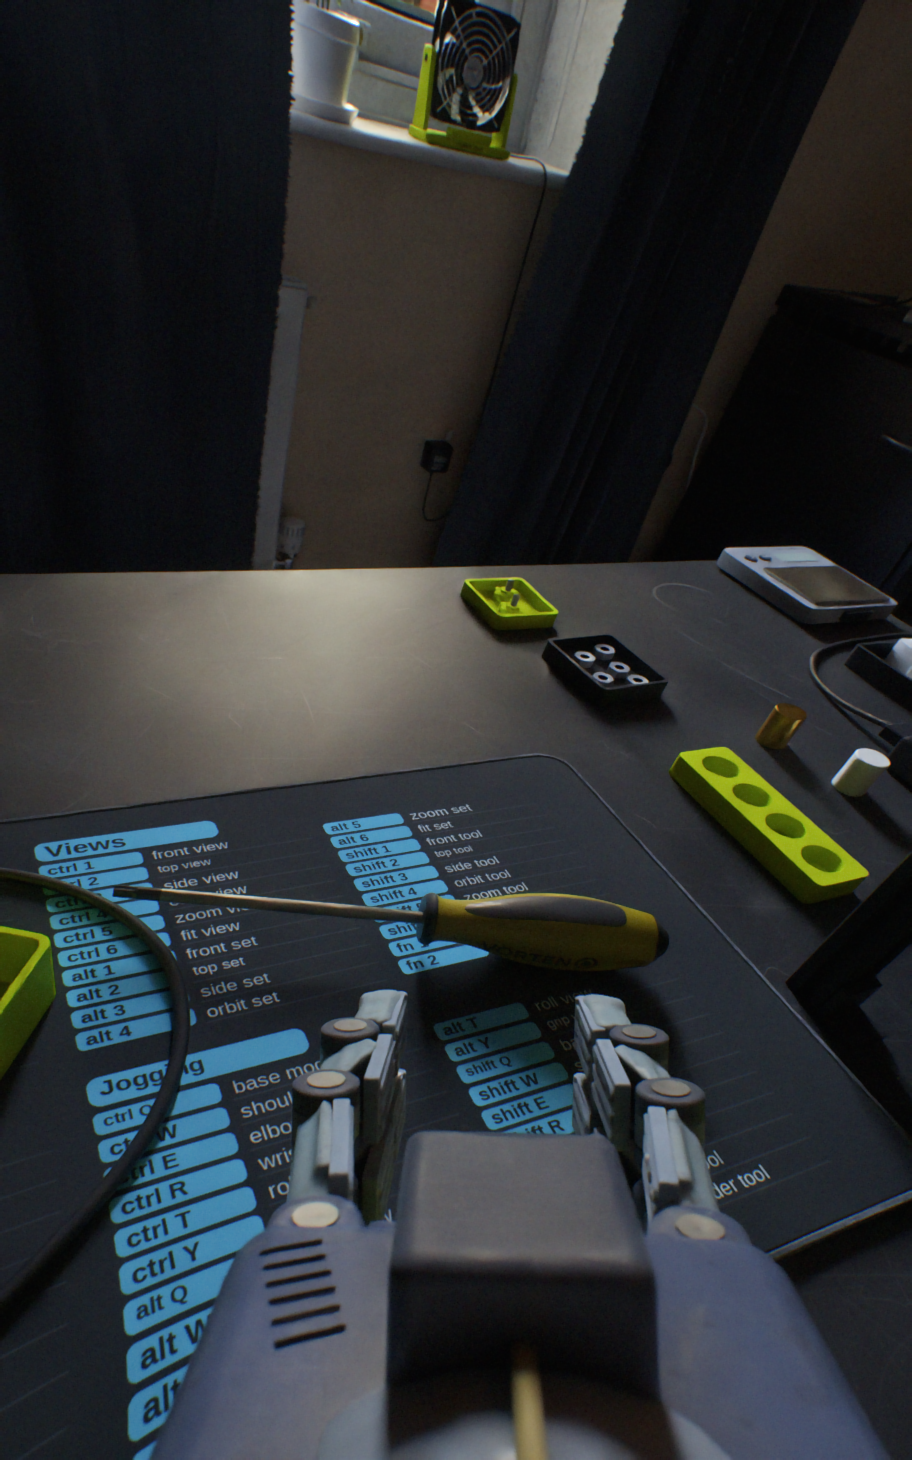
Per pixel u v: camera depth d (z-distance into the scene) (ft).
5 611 1.807
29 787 1.422
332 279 4.975
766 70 4.745
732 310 6.092
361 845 1.436
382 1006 0.852
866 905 1.236
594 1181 0.434
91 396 4.550
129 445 4.806
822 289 5.927
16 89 3.774
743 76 4.681
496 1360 0.372
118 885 1.195
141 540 5.276
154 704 1.653
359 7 4.882
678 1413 0.389
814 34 4.774
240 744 1.606
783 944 1.453
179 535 5.389
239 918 1.272
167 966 1.168
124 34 3.801
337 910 1.231
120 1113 1.018
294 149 4.502
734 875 1.569
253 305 4.550
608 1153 0.461
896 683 2.203
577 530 6.514
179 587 2.014
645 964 1.275
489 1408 0.355
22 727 1.534
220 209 4.208
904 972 1.454
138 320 4.398
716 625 2.380
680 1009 1.289
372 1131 0.704
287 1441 0.374
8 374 4.413
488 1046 1.178
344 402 5.520
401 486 6.114
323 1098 0.665
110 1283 0.890
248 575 2.121
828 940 1.301
